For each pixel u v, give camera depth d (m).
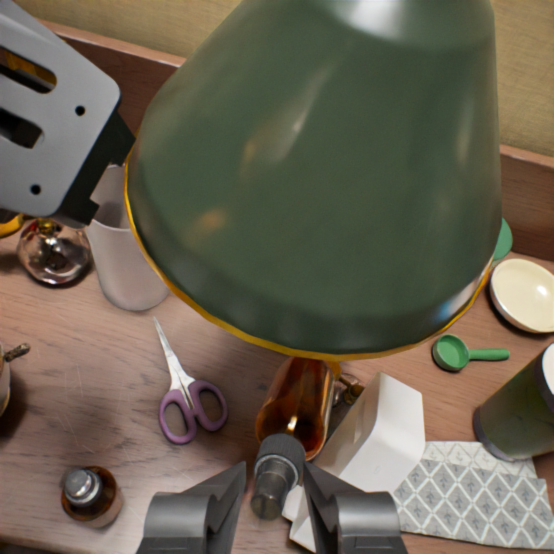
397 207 0.150
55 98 0.126
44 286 0.494
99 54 0.497
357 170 0.143
